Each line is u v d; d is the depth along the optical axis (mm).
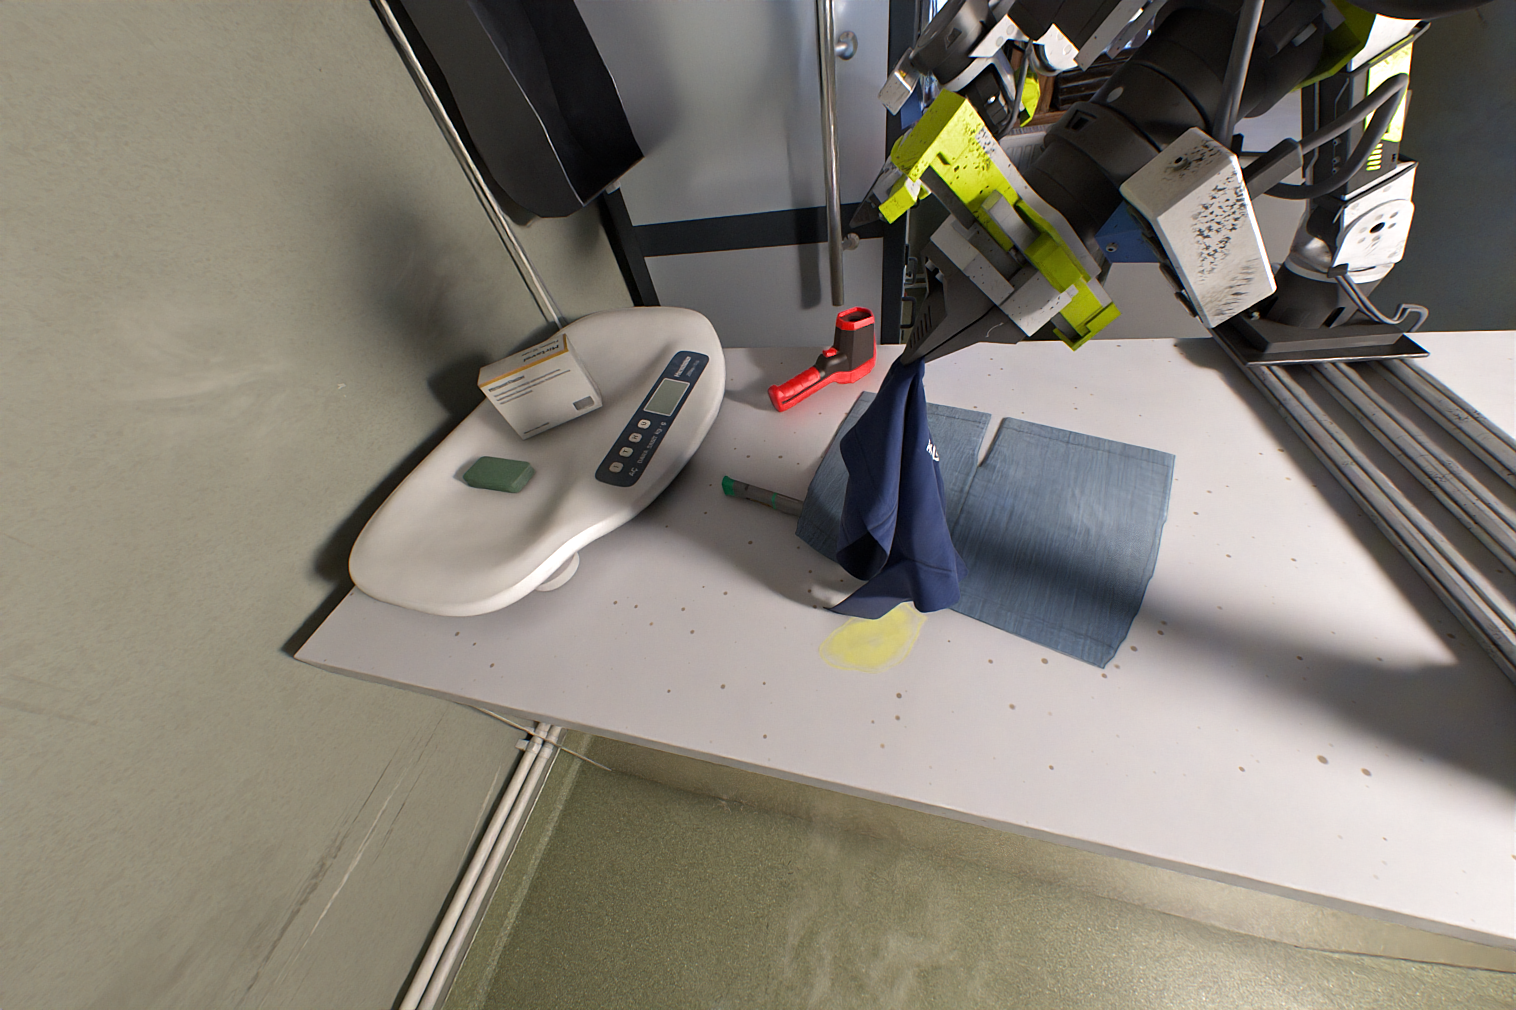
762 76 885
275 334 596
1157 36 200
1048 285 256
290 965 656
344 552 687
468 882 889
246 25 552
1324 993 795
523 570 521
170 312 509
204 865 565
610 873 1071
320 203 632
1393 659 389
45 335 436
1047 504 541
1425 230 1406
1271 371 598
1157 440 578
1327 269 560
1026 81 439
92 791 480
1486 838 315
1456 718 358
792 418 723
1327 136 158
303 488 635
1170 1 197
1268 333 610
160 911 532
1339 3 176
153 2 484
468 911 898
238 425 568
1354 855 320
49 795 455
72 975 475
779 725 435
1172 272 196
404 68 723
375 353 710
